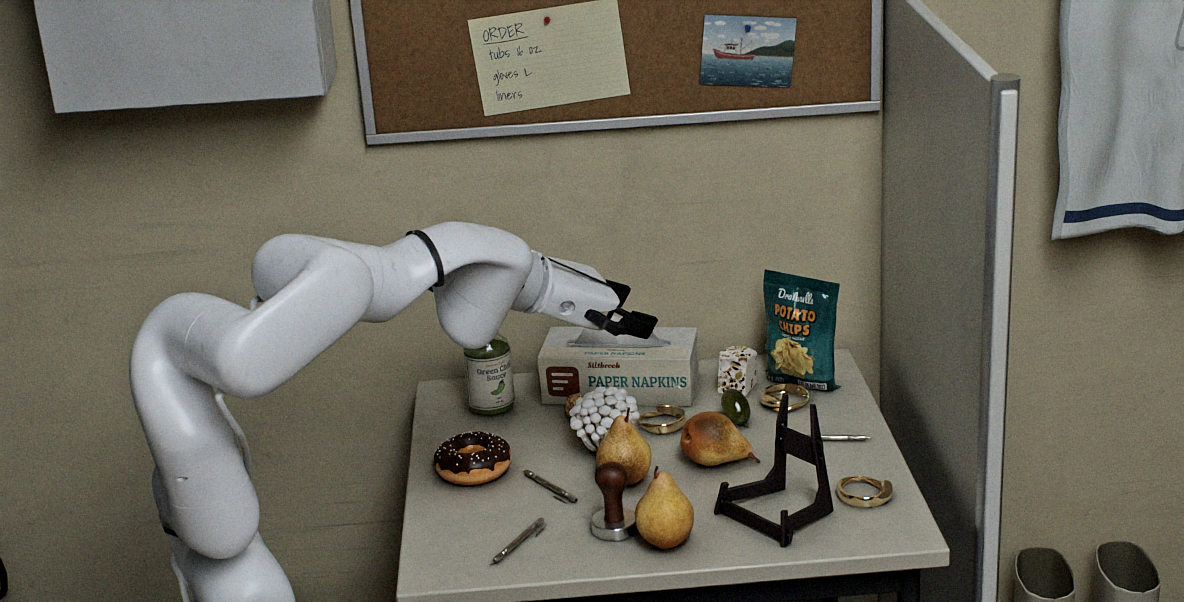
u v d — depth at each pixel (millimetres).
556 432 2296
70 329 2455
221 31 2142
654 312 2490
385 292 1764
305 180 2383
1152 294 2518
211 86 2169
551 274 2003
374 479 2577
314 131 2355
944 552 1955
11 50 2289
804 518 2005
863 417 2286
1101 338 2543
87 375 2485
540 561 1981
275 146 2361
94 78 2158
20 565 2607
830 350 2345
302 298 1622
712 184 2415
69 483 2555
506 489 2152
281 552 2620
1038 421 2594
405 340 2488
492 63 2313
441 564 1987
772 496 2096
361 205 2402
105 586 2629
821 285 2329
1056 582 2627
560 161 2390
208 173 2372
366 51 2297
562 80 2328
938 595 2230
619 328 2016
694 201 2424
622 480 1997
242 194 2386
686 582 1948
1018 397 2576
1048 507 2656
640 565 1960
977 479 1938
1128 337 2544
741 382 2361
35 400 2497
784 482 2104
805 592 2002
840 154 2406
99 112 2329
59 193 2373
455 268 1804
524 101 2337
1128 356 2557
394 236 2423
